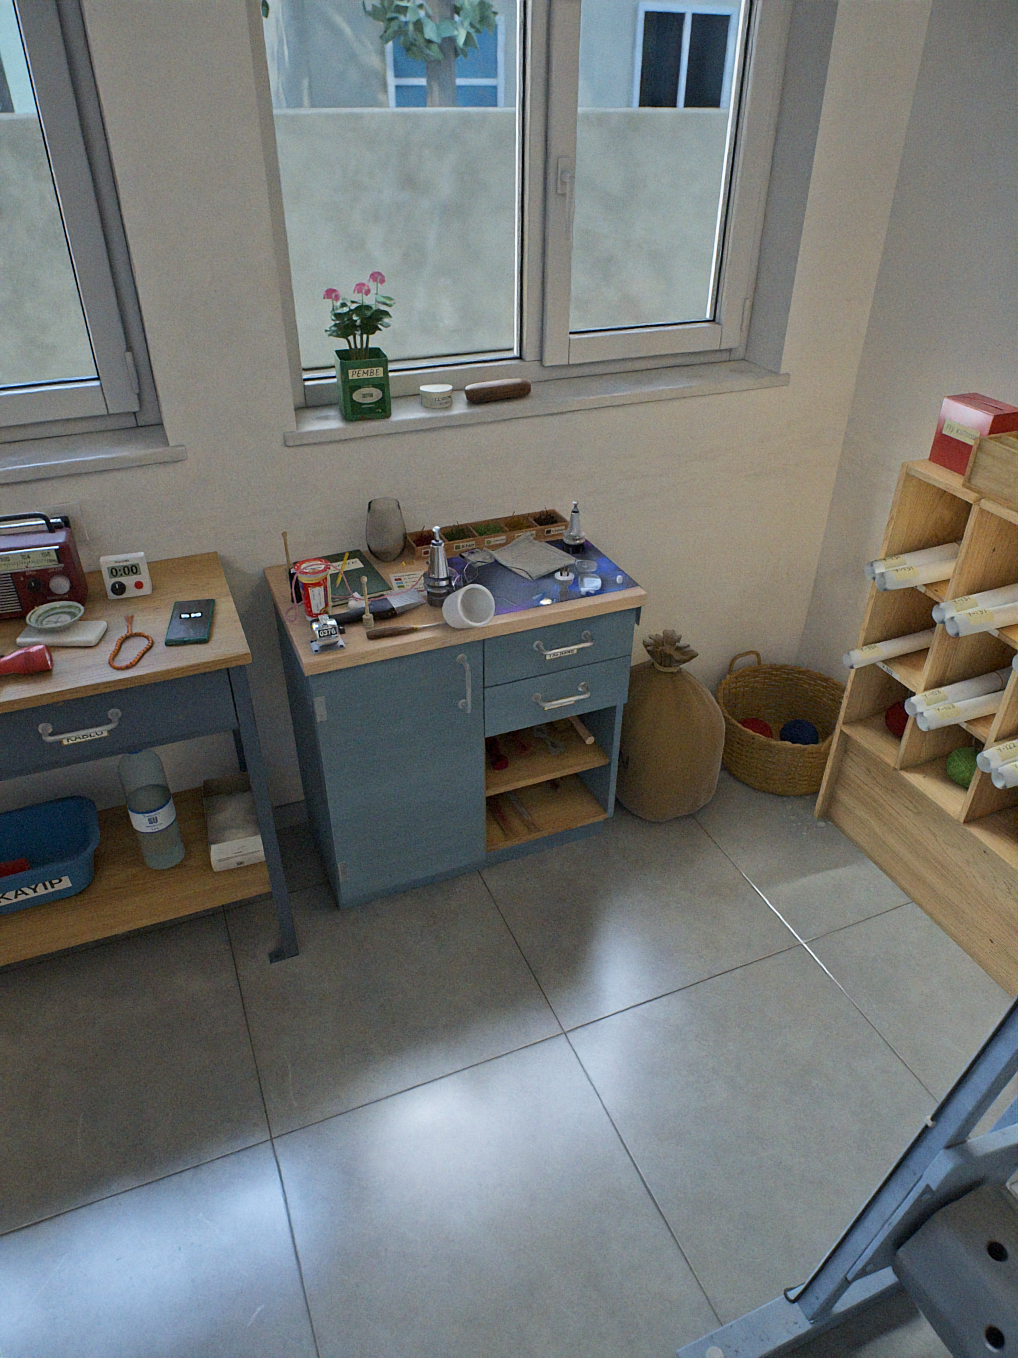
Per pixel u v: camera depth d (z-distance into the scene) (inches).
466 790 79.18
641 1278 58.13
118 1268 58.22
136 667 60.31
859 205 82.33
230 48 58.38
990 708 73.24
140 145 59.22
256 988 76.70
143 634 63.31
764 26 75.45
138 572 67.85
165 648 62.34
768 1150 65.29
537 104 72.65
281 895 75.19
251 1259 58.84
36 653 58.72
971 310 78.21
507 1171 63.93
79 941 70.26
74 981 77.02
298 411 77.23
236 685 63.41
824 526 101.56
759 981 77.72
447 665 71.41
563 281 80.28
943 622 68.86
